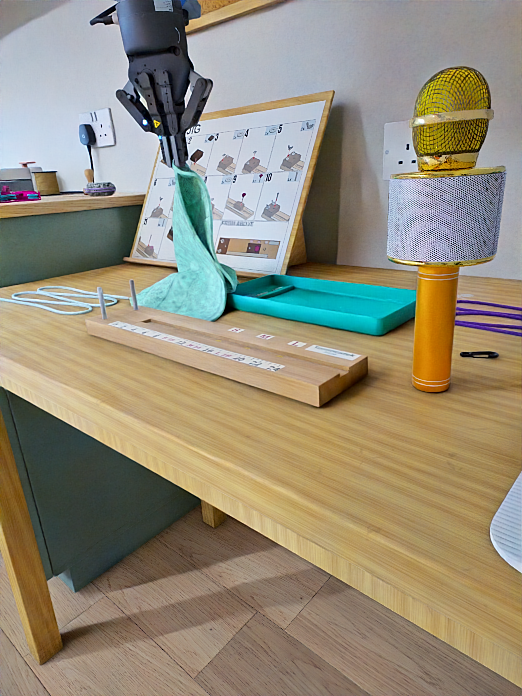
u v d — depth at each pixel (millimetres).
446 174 308
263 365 406
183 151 624
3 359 528
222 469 315
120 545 1254
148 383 438
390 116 781
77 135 1373
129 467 1222
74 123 1364
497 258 739
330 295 686
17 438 995
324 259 946
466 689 919
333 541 264
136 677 974
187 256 703
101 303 565
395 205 339
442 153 320
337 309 617
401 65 748
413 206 324
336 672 958
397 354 468
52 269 981
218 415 372
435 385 382
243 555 1254
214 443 333
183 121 599
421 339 375
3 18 1436
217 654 1007
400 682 935
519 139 676
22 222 922
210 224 632
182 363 471
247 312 639
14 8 1384
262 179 854
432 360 375
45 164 1536
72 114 1358
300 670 966
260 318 610
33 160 1577
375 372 431
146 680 967
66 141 1418
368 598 1111
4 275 916
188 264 717
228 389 415
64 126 1401
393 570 242
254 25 896
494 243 332
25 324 646
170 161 630
